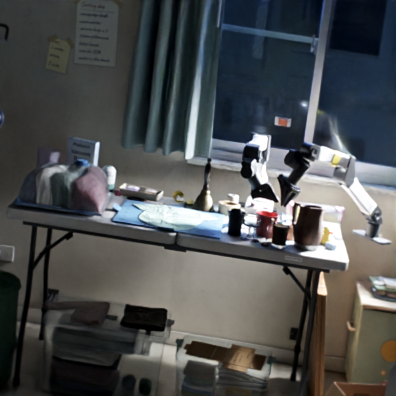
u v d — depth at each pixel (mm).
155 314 5281
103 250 5918
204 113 5731
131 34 5707
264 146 5367
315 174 5855
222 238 5028
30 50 5749
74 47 5734
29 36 5737
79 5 5694
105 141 5813
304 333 5939
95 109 5786
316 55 5755
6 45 5752
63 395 5147
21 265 5957
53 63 5753
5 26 5340
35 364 5452
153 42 5669
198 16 5633
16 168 5864
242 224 5114
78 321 5091
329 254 5032
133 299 5957
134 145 5679
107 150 5821
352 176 5226
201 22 5477
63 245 5925
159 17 5670
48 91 5782
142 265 5921
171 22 5548
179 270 5915
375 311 5473
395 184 5841
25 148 5842
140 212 5237
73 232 5356
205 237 5002
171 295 5942
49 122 5811
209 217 5322
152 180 5836
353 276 5869
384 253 5838
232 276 5905
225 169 5777
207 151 5714
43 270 5637
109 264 5930
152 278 5931
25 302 5181
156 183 5838
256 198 5166
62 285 5964
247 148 5167
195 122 5620
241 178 5809
